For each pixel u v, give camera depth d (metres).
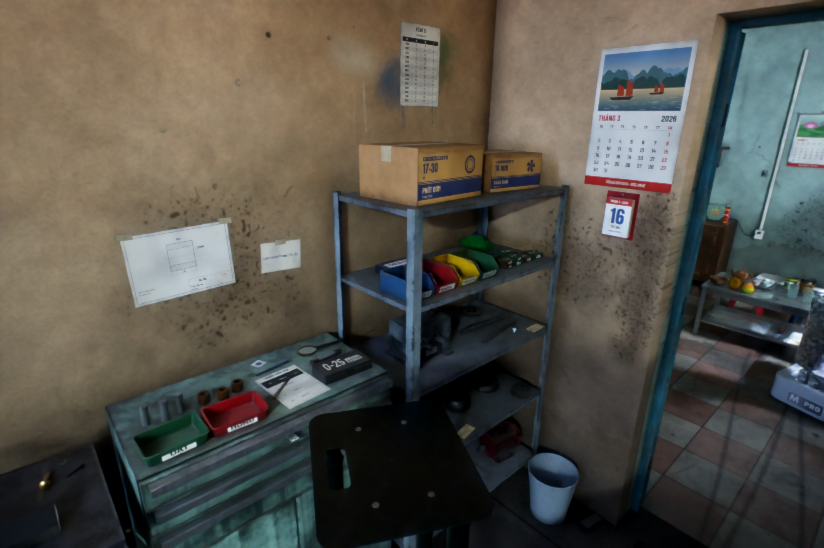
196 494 1.138
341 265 1.761
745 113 4.799
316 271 1.725
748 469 2.442
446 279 1.656
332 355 1.613
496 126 2.141
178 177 1.330
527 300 2.207
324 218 1.692
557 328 2.111
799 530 2.080
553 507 2.041
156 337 1.397
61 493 1.086
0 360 1.158
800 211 4.625
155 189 1.298
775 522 2.120
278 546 1.373
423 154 1.405
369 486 0.906
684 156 1.585
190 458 1.136
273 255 1.588
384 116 1.760
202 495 1.136
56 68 1.094
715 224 4.855
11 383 1.185
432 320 1.767
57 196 1.155
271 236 1.569
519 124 2.047
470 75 2.011
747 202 4.940
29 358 1.198
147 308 1.360
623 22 1.645
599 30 1.712
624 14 1.637
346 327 1.889
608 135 1.762
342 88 1.612
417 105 1.852
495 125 2.144
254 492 1.249
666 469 2.434
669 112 1.591
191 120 1.316
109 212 1.237
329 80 1.571
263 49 1.401
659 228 1.693
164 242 1.345
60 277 1.200
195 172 1.357
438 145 1.527
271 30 1.403
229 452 1.167
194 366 1.499
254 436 1.224
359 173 1.597
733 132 4.909
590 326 1.984
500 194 1.704
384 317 2.020
